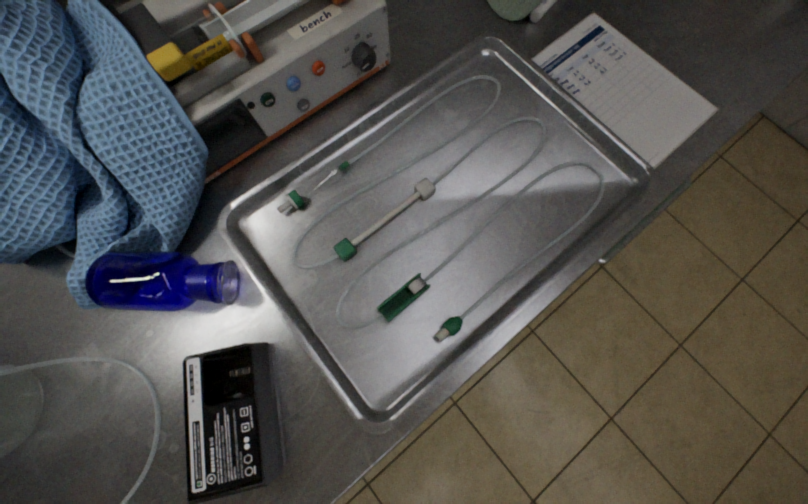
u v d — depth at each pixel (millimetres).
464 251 322
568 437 1095
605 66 386
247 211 327
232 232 311
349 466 275
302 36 296
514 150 353
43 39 230
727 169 1369
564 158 351
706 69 388
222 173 345
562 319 1198
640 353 1169
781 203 1331
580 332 1186
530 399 1125
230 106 283
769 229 1300
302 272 315
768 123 1432
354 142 352
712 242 1283
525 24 403
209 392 263
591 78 381
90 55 259
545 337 1180
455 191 339
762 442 1101
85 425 281
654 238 1285
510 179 344
